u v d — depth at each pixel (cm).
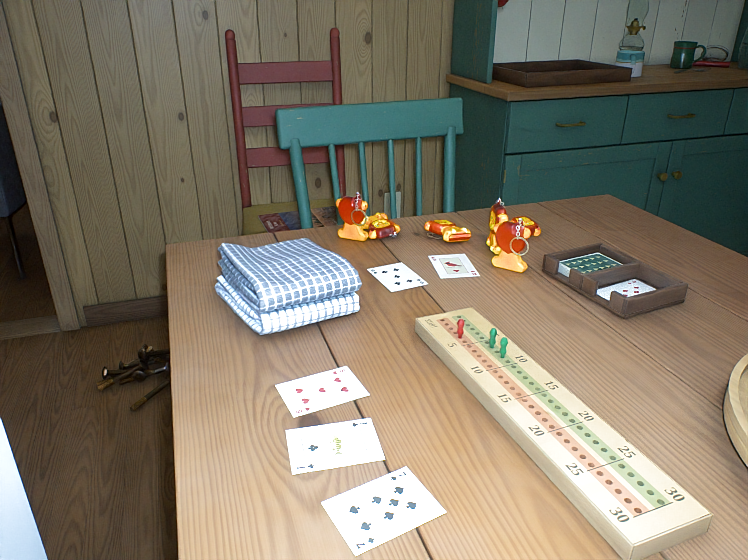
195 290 89.4
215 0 197.5
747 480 54.7
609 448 55.7
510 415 60.0
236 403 65.0
